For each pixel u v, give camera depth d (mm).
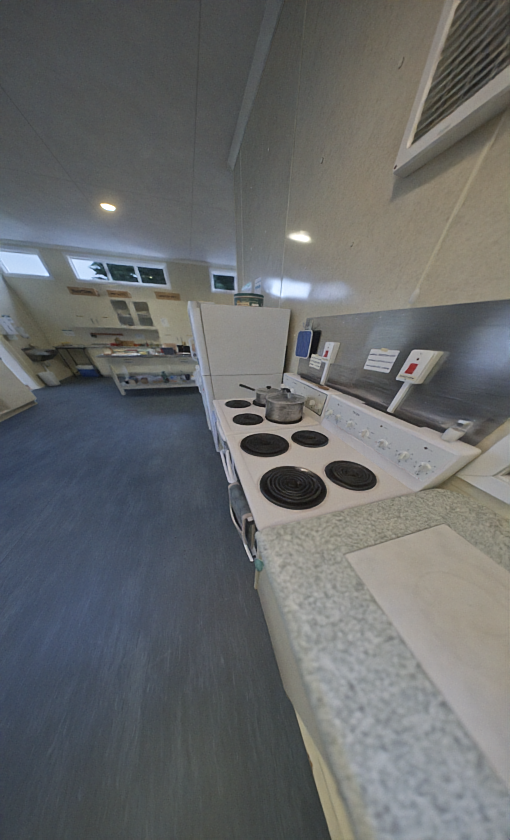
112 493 1534
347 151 716
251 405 1303
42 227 2984
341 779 208
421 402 644
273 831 512
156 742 617
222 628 857
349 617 321
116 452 2037
